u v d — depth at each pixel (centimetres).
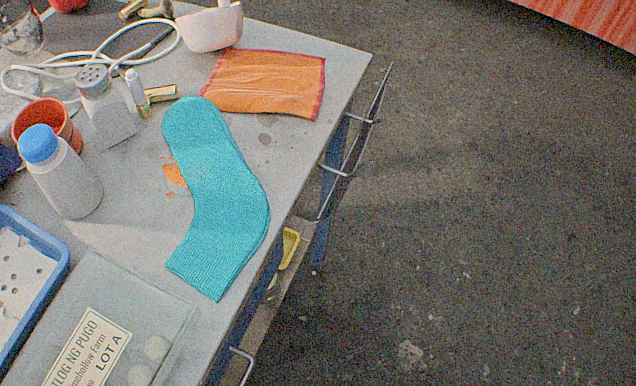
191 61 55.0
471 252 128.8
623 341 112.3
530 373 107.5
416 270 124.8
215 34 49.9
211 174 43.8
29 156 32.5
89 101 40.6
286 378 105.6
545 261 127.9
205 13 48.0
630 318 116.6
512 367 108.5
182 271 37.8
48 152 33.5
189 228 41.1
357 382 105.8
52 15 61.2
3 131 42.0
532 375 107.1
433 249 128.9
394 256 127.1
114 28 58.8
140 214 41.6
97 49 54.2
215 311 36.6
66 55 54.5
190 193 43.3
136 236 40.2
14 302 34.3
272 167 45.7
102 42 56.8
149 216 41.5
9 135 43.1
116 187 43.2
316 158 46.7
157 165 45.1
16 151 45.3
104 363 29.2
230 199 42.3
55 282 34.2
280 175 45.1
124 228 40.6
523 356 110.3
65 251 35.6
